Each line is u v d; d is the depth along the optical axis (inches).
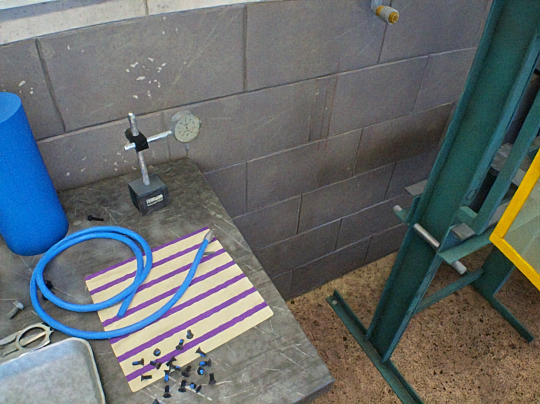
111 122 32.68
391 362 59.11
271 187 47.27
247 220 48.90
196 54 32.45
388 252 75.26
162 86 32.75
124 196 33.26
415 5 40.38
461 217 36.89
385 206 63.68
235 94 36.83
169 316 25.43
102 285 26.84
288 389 22.52
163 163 37.59
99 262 28.25
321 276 68.04
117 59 29.62
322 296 68.96
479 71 31.92
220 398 21.98
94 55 28.59
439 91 51.54
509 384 58.54
